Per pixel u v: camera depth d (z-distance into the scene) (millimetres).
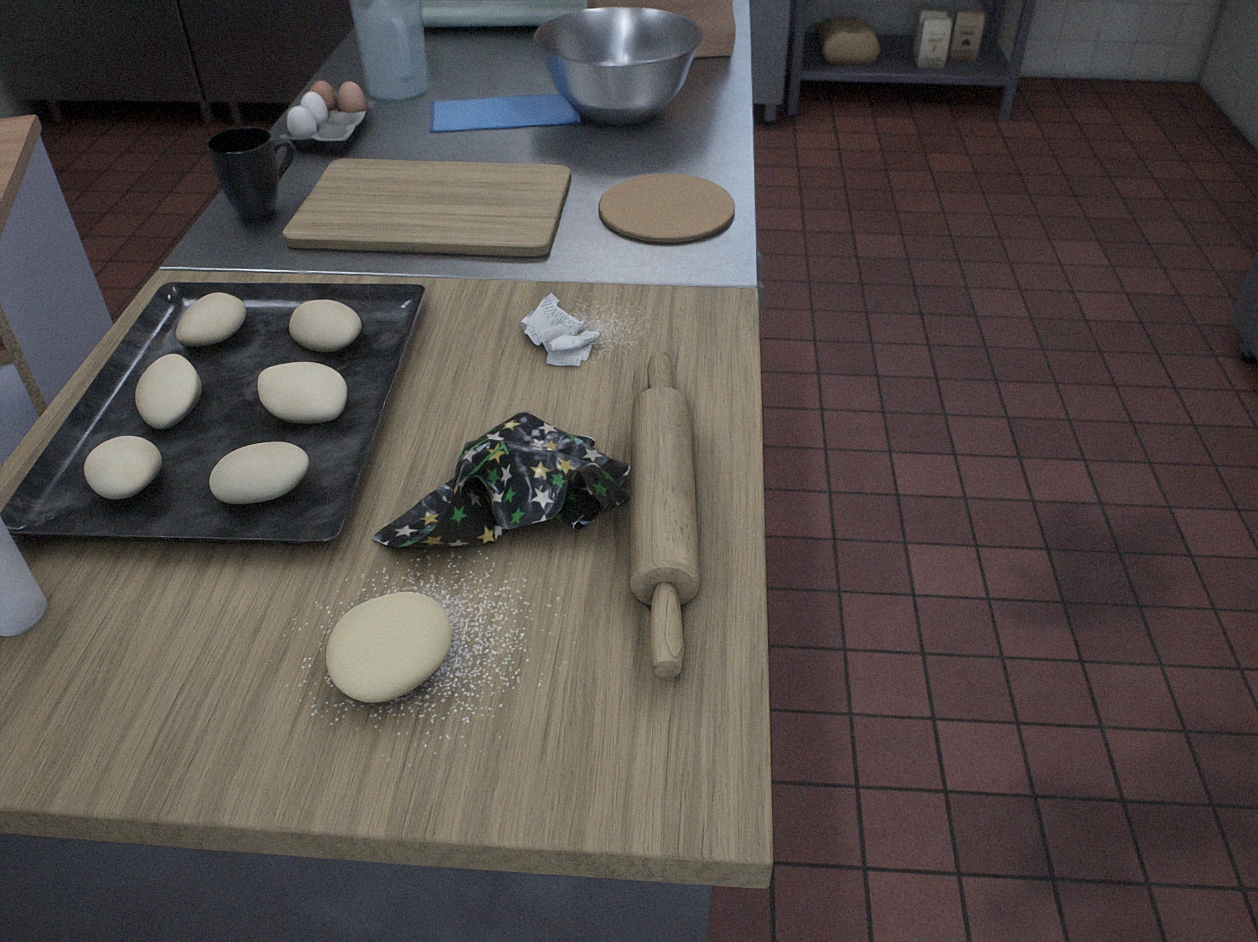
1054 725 1886
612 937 876
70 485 1037
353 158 1601
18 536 971
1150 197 3417
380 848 765
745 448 1078
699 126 1678
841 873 1679
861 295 2974
